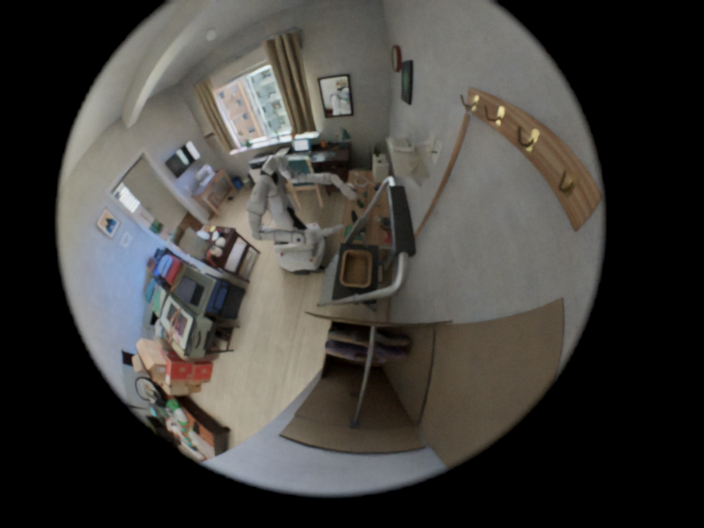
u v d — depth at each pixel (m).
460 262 0.395
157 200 2.295
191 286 1.012
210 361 1.099
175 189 1.896
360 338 0.615
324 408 0.360
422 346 0.466
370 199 1.424
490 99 0.161
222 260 1.400
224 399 0.759
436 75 0.381
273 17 0.658
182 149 1.825
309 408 0.346
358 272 0.866
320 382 0.643
